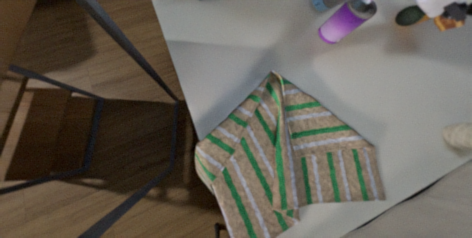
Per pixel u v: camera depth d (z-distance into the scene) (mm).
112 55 1205
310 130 379
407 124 410
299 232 326
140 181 985
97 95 1041
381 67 453
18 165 746
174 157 1037
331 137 378
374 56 462
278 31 463
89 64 1172
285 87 378
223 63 421
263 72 422
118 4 1337
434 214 303
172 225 933
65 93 853
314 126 382
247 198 333
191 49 426
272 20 472
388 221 325
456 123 392
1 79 173
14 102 617
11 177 730
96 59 1187
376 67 452
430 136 405
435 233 271
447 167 385
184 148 1056
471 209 291
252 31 456
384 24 499
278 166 341
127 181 980
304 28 472
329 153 371
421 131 407
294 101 386
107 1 1338
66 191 943
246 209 327
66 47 1197
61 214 911
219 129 357
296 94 386
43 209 911
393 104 423
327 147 371
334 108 408
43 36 1208
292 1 499
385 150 386
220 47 434
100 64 1178
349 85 429
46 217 902
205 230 938
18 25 187
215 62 420
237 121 369
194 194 986
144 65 550
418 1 284
